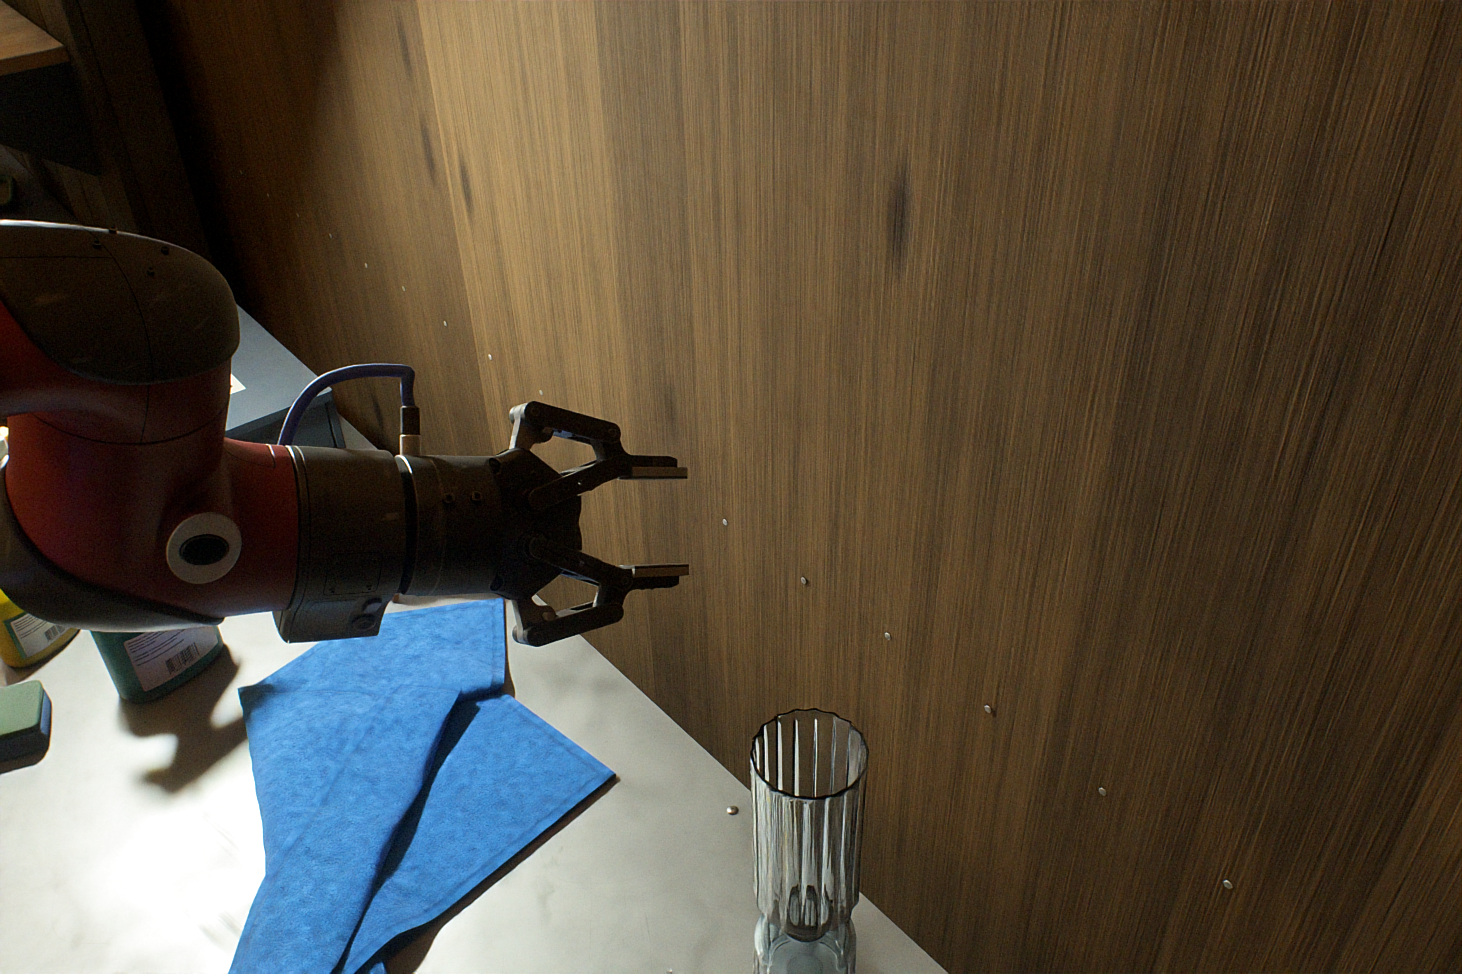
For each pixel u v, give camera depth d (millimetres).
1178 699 743
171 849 1018
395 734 1084
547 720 1125
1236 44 547
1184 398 646
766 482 1011
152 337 467
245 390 1421
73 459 493
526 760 1079
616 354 1122
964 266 738
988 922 1013
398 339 1549
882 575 926
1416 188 511
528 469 670
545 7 973
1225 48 551
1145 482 688
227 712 1143
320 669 1180
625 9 893
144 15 1839
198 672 1182
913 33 690
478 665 1168
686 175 912
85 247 461
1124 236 641
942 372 789
